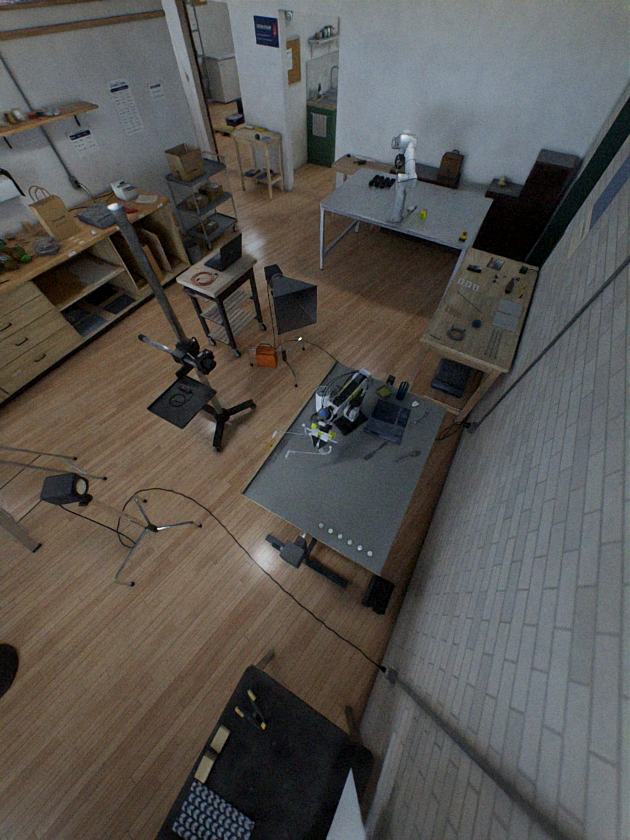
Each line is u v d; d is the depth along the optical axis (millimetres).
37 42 2654
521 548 1088
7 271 2721
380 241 4875
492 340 2448
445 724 1011
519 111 3618
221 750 1316
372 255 4657
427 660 1397
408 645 1720
